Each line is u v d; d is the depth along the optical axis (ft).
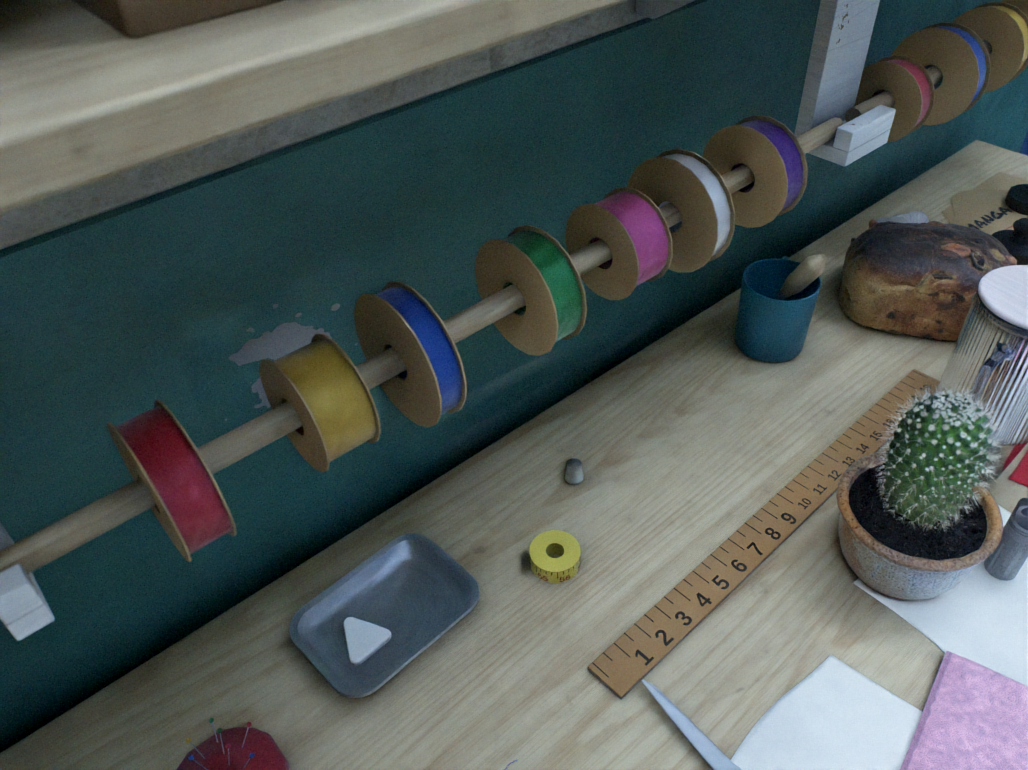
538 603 2.250
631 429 2.735
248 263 1.865
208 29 0.889
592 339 2.926
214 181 1.716
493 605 2.251
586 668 2.101
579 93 2.285
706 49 2.550
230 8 0.919
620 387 2.892
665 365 2.971
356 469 2.446
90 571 1.998
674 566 2.323
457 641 2.174
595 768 1.913
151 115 0.774
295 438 1.459
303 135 1.798
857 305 3.037
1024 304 2.139
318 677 2.112
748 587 2.262
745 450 2.644
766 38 2.724
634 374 2.941
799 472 2.565
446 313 2.369
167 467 1.200
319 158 1.851
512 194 2.307
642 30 2.325
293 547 2.433
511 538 2.419
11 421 1.685
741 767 1.899
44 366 1.674
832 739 1.938
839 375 2.894
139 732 2.022
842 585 2.255
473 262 2.339
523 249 1.559
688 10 2.409
